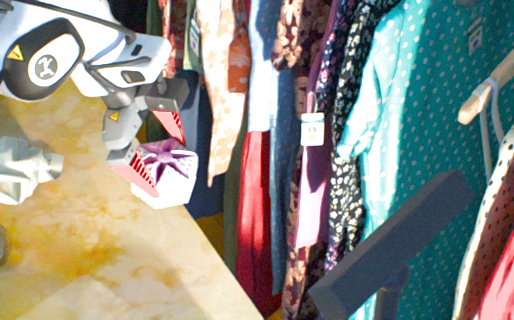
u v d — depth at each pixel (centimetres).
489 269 174.4
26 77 170.3
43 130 223.2
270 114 220.0
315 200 217.7
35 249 203.1
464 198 110.9
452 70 198.2
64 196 211.8
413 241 106.7
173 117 193.7
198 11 214.9
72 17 173.7
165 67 245.4
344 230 217.1
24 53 169.6
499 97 214.2
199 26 230.3
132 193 212.9
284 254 244.2
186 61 234.4
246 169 234.5
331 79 192.4
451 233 224.9
